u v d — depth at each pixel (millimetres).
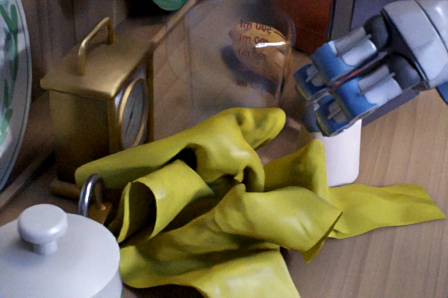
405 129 802
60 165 676
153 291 598
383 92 519
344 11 710
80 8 867
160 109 815
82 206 566
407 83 513
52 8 808
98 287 499
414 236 663
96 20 912
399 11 512
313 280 614
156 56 912
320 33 908
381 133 794
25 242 519
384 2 724
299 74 552
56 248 513
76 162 669
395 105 830
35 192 693
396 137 789
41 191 694
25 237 492
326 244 650
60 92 632
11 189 680
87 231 535
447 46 508
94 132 645
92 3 892
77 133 651
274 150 761
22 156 737
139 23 982
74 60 651
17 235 525
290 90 858
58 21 826
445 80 542
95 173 584
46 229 490
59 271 499
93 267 508
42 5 787
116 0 952
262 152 757
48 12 802
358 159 718
